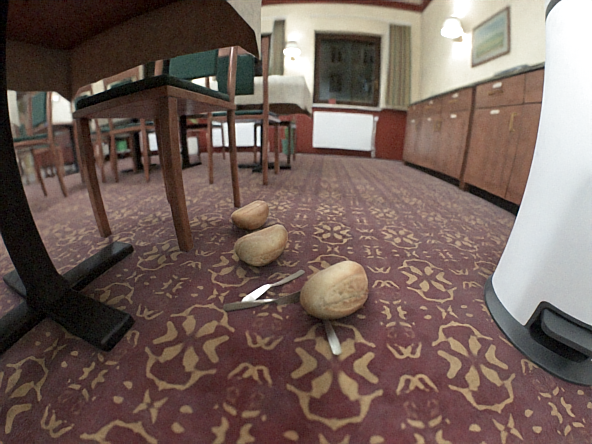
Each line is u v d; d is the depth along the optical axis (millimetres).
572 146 195
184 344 291
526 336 257
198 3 394
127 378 214
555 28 171
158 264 490
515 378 204
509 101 885
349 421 198
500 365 233
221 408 206
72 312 264
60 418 127
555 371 183
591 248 173
